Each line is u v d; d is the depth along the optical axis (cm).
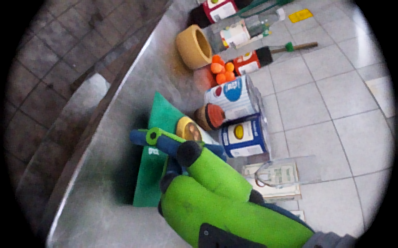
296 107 80.3
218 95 43.7
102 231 16.3
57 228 12.9
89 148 17.5
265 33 129.6
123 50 73.4
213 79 56.0
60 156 64.5
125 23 147.6
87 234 15.0
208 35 63.2
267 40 123.3
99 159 18.1
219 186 10.6
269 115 86.0
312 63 89.5
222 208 9.7
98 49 117.7
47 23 87.1
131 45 71.2
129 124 22.8
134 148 22.6
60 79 90.8
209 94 45.5
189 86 40.3
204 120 37.0
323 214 52.0
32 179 53.7
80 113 76.0
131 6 159.6
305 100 79.7
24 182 51.0
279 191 48.1
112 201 18.2
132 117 23.5
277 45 113.9
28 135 71.8
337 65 80.0
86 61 107.7
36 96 78.1
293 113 79.4
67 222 13.8
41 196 54.9
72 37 101.3
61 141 66.2
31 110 75.0
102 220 16.6
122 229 18.2
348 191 51.4
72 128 71.4
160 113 24.8
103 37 123.5
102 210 16.9
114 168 19.4
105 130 19.6
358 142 57.4
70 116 71.7
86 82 81.7
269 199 49.7
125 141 21.7
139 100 25.4
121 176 20.0
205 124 37.5
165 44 35.4
